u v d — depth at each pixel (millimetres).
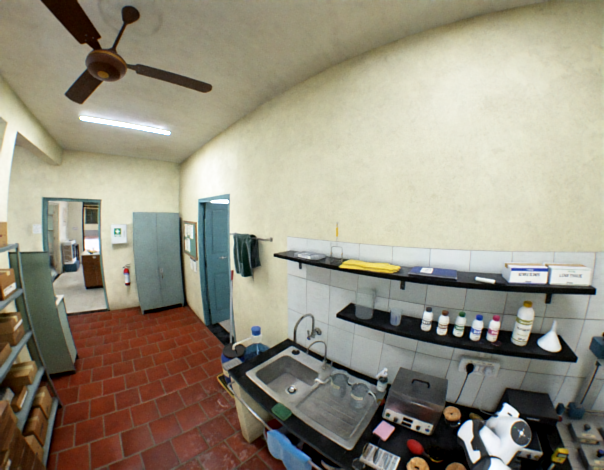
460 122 727
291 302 1448
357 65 1104
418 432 504
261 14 785
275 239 1599
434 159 828
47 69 646
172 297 3161
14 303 728
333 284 1202
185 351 2048
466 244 717
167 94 1431
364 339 1024
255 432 1000
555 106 401
